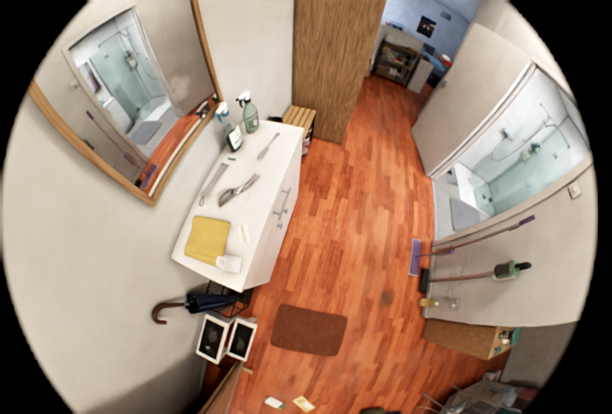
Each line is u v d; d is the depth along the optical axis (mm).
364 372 1071
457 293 933
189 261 568
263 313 1260
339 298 1326
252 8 366
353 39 763
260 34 544
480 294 689
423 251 1484
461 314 792
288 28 729
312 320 1249
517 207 505
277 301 1302
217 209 644
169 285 575
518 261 433
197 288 828
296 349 1153
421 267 1426
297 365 1104
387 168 1805
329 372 1081
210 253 577
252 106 662
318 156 1802
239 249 596
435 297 1183
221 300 924
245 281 570
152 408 262
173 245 577
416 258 1424
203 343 823
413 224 1581
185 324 721
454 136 1230
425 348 1117
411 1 1582
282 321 1237
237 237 611
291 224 1532
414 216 1613
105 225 254
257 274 768
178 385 576
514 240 506
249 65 627
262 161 728
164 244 521
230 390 760
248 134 785
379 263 1437
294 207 1588
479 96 729
